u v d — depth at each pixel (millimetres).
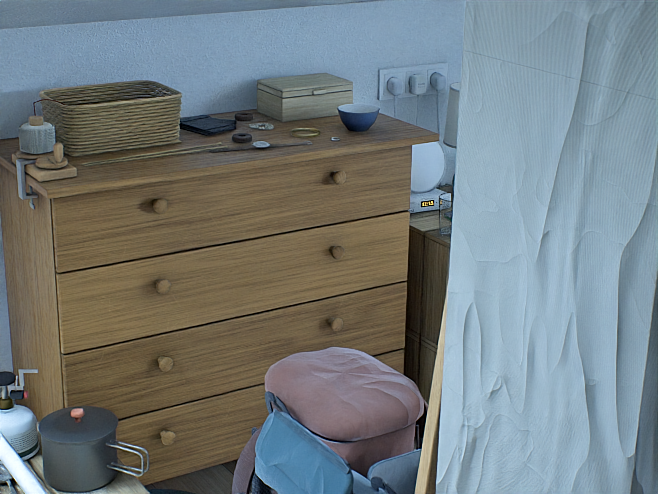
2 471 2141
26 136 2411
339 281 2828
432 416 1435
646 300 1074
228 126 2777
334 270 2811
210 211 2587
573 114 1117
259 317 2736
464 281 1301
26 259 2608
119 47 2780
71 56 2726
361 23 3113
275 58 3008
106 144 2568
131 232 2501
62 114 2524
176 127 2651
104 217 2458
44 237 2473
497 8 1186
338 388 2074
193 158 2545
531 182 1182
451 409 1359
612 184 1088
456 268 1309
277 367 2156
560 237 1158
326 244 2777
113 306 2529
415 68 3235
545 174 1163
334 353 2205
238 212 2625
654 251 1056
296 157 2591
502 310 1252
